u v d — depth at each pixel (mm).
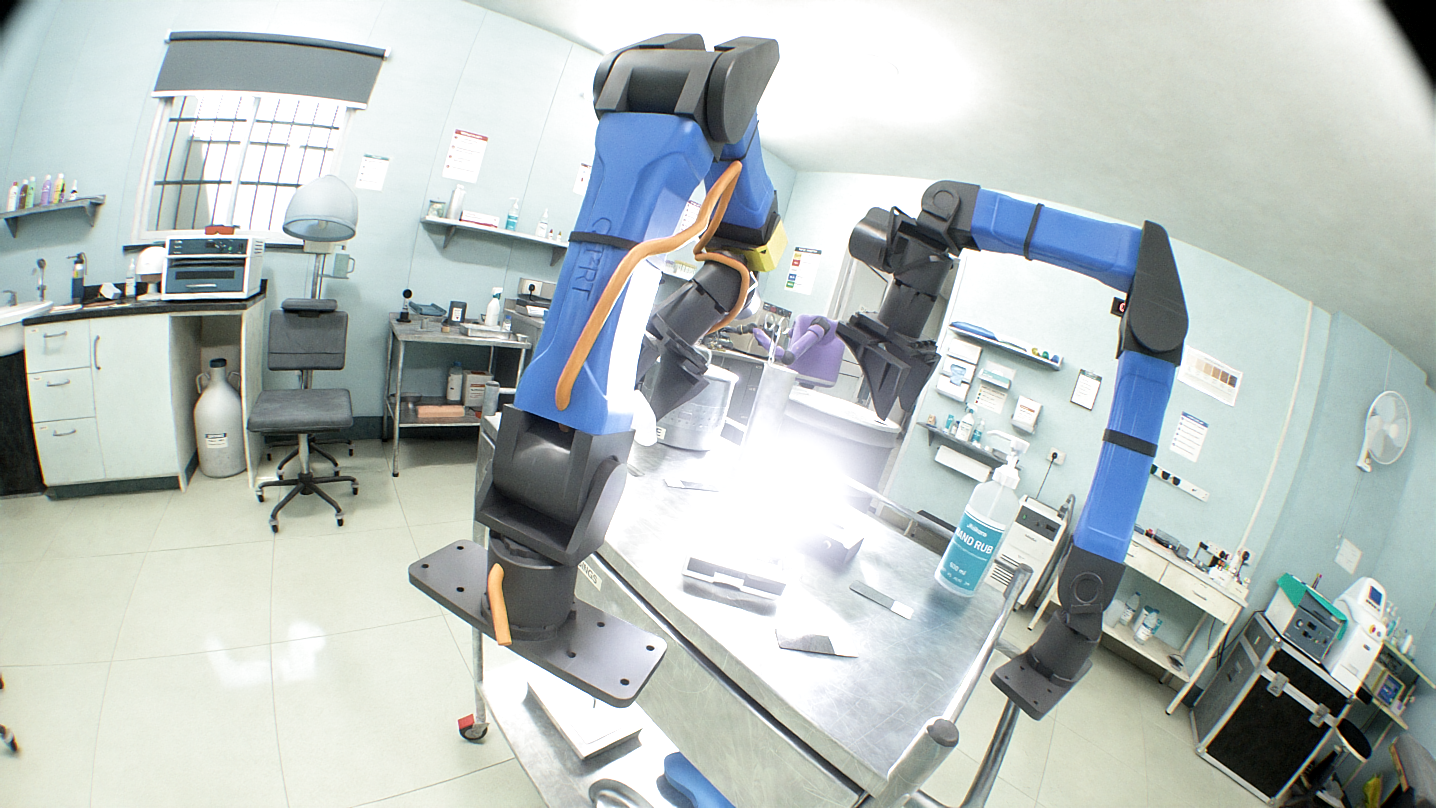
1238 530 1531
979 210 375
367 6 1148
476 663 882
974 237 399
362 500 1773
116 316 758
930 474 3148
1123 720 1487
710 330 534
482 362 2686
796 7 1372
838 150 2940
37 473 598
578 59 2083
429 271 2206
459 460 2453
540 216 2499
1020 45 1045
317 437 2102
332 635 1074
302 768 675
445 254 2224
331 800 648
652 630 396
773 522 600
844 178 3376
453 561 329
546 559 273
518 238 2430
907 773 232
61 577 512
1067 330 2333
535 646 277
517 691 916
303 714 801
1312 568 1020
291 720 766
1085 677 1829
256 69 949
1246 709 1013
